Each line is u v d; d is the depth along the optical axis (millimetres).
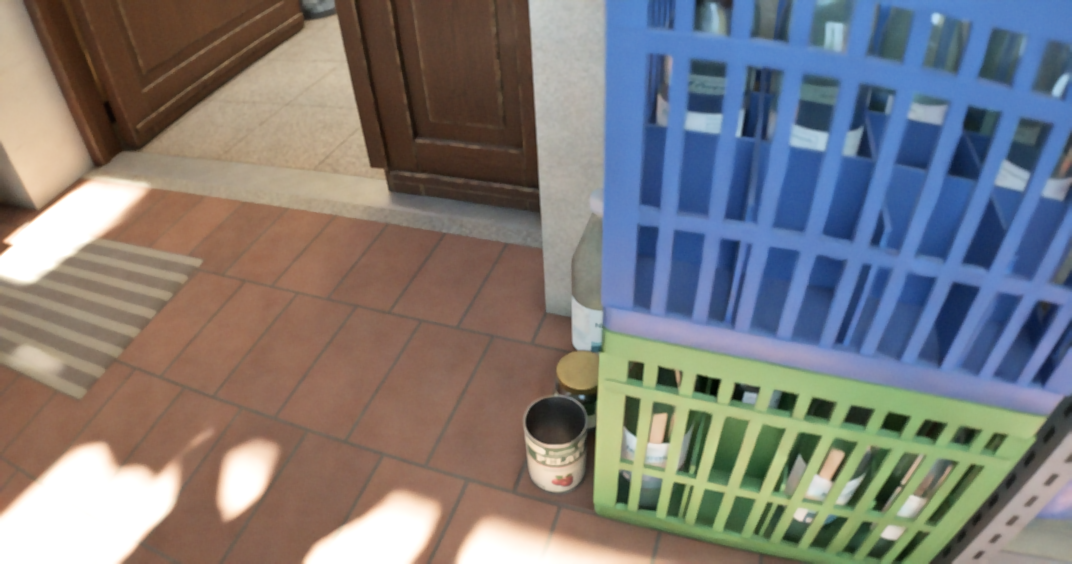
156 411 904
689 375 540
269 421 884
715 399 554
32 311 1096
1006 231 355
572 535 736
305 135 1550
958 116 321
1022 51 284
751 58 346
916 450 504
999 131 316
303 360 972
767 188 400
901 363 450
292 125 1602
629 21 358
